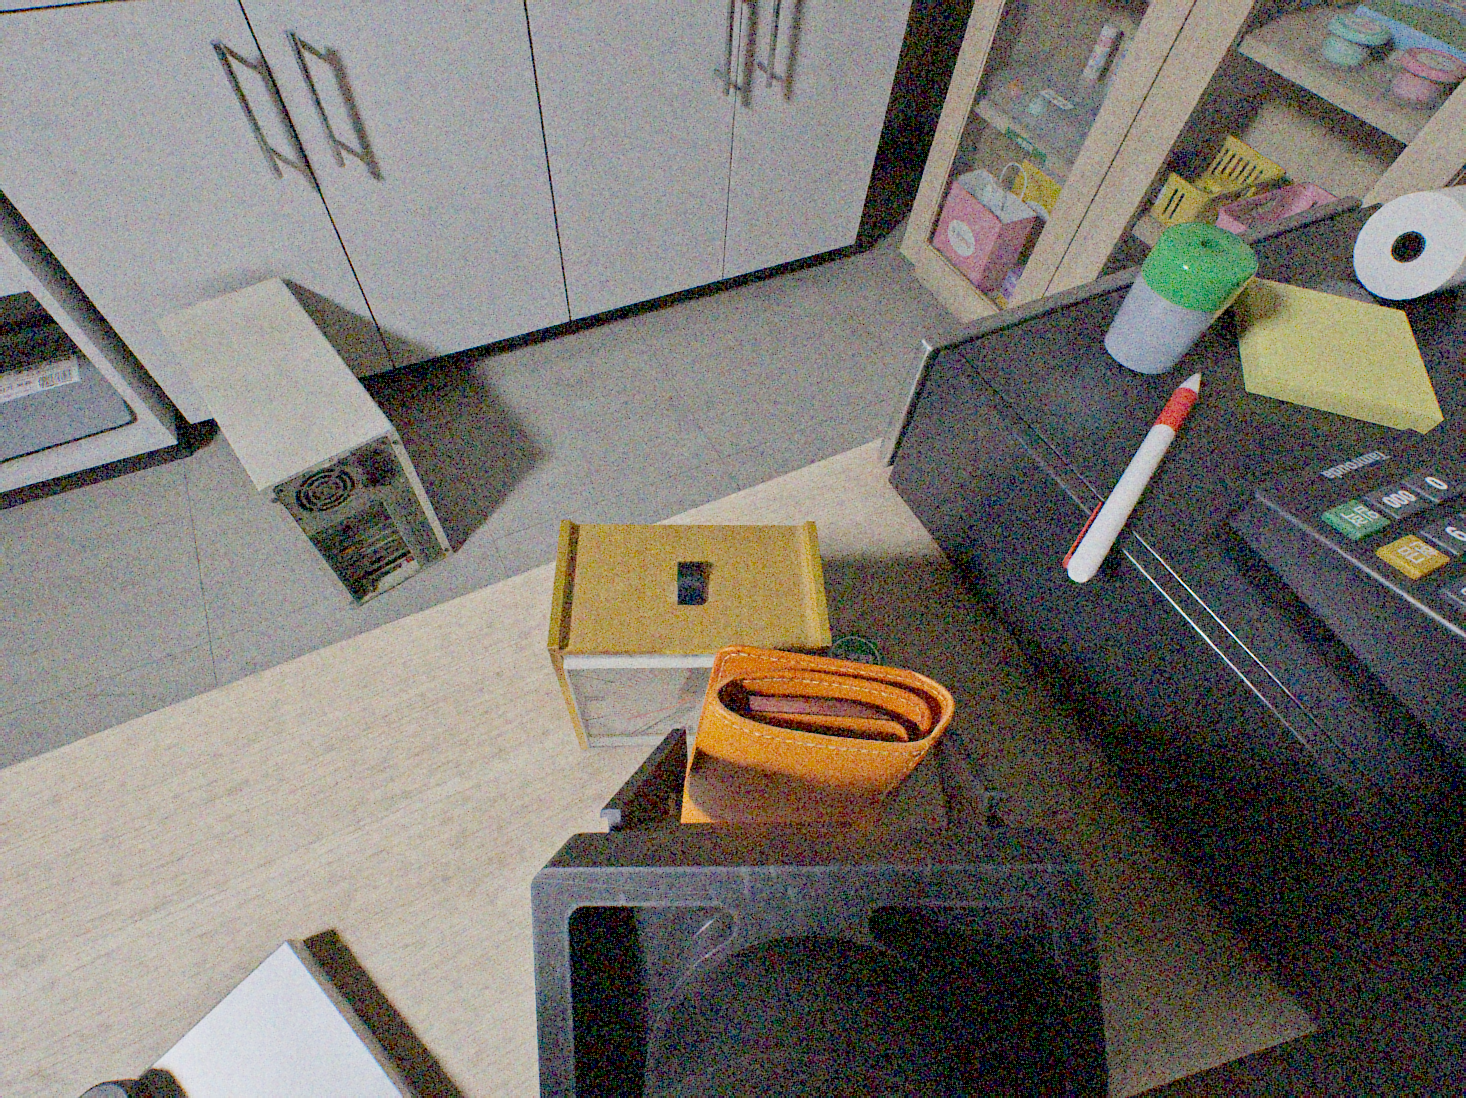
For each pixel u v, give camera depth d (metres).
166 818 0.290
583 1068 0.137
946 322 1.674
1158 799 0.302
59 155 0.902
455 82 1.045
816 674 0.212
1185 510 0.285
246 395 0.986
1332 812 0.233
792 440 1.439
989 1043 0.136
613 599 0.243
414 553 1.174
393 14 0.950
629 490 1.343
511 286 1.345
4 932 0.265
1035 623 0.333
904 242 1.653
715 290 1.680
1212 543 0.276
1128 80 1.079
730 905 0.130
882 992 0.115
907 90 1.895
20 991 0.256
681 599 0.243
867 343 1.615
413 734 0.315
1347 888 0.238
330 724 0.315
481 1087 0.249
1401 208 0.354
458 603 0.352
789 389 1.518
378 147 1.063
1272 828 0.256
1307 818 0.242
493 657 0.337
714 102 1.254
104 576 1.175
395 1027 0.257
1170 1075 0.264
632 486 1.349
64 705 1.057
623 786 0.177
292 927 0.272
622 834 0.150
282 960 0.256
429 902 0.280
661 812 0.197
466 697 0.326
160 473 1.295
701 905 0.131
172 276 1.066
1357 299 0.371
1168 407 0.305
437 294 1.287
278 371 1.015
